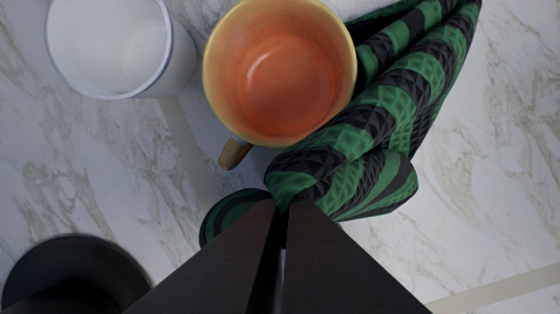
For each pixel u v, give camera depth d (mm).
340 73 236
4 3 305
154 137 305
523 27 274
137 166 309
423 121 267
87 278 316
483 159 286
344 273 57
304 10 215
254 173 301
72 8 226
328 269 59
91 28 248
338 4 284
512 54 277
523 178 284
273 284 89
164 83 239
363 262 61
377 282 52
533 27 274
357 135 154
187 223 310
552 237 287
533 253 289
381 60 207
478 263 293
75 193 316
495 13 275
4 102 313
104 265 314
